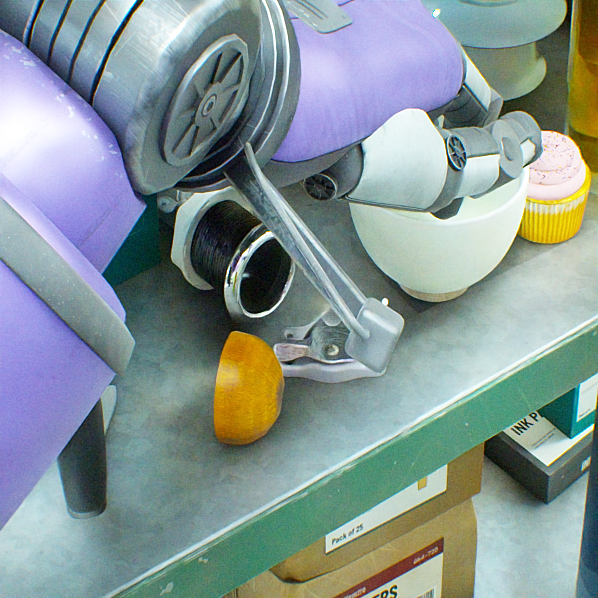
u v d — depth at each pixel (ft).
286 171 2.347
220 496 2.970
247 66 2.065
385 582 4.746
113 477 3.012
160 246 3.547
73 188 1.900
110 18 1.902
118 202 1.951
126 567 2.843
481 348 3.266
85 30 1.915
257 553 2.975
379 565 4.695
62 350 1.861
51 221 1.896
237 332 3.042
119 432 3.104
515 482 5.430
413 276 3.250
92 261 1.964
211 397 3.174
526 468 5.364
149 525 2.918
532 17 3.727
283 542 3.007
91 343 1.877
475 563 4.961
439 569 4.868
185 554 2.871
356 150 2.488
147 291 3.429
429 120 2.617
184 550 2.872
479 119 2.928
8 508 1.956
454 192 2.697
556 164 3.433
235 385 2.954
